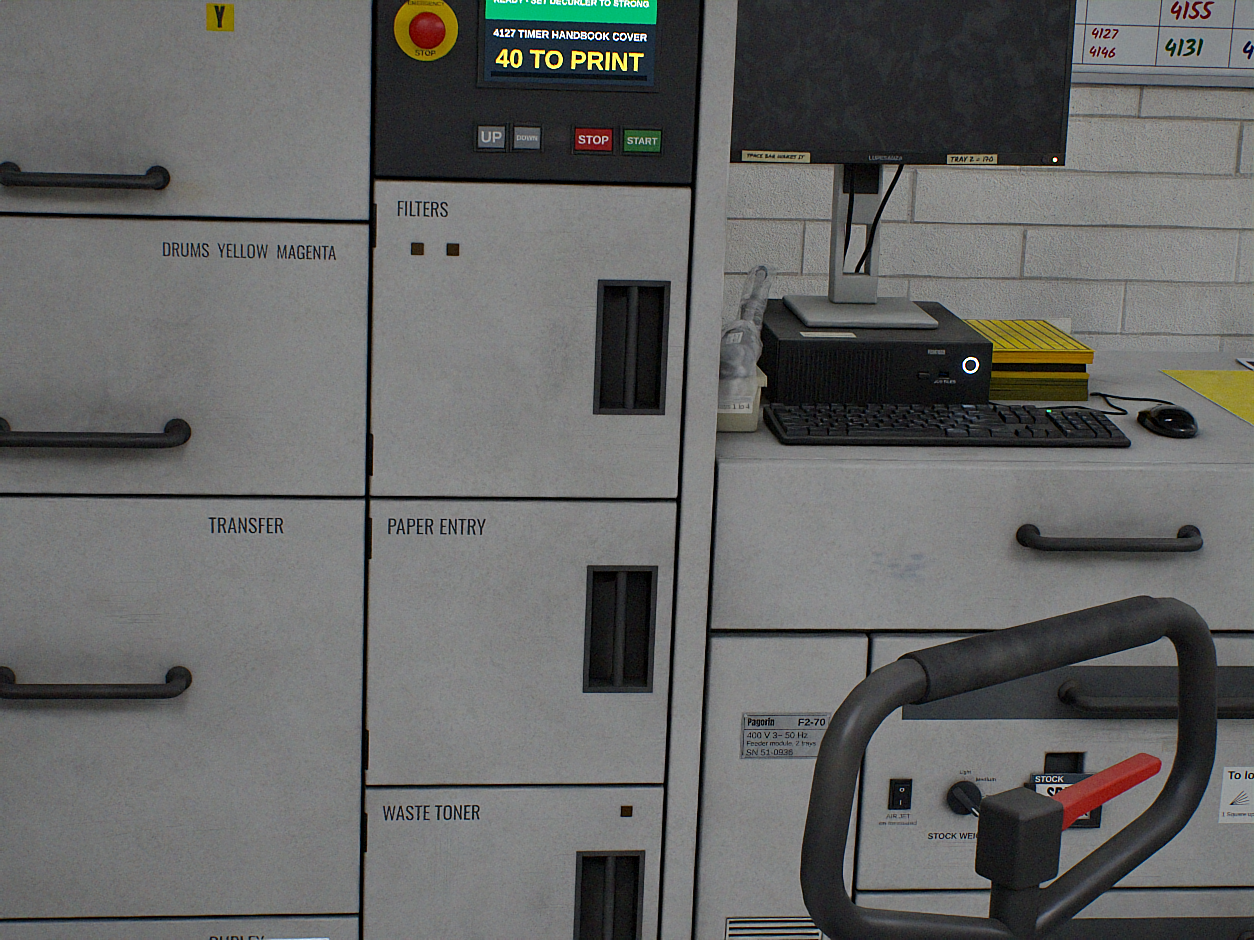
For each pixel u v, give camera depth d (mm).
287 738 2922
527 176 2791
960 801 3033
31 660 2862
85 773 2904
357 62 2738
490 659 2928
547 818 2987
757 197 4915
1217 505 3005
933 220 4969
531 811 2982
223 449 2827
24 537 2825
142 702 2890
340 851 2966
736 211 4917
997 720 3041
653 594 2931
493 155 2781
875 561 2971
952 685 1539
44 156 2723
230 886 2960
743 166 4897
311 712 2918
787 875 3059
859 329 3265
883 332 3251
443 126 2766
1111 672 3042
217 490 2838
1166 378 3508
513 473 2875
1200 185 5017
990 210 4978
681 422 2911
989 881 3094
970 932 1611
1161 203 5016
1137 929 3134
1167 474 2987
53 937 2949
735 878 3052
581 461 2881
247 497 2854
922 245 4979
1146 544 2955
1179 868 3120
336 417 2834
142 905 2953
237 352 2802
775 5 3174
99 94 2713
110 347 2783
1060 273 5028
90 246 2753
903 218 4960
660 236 2826
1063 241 5012
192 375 2802
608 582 2961
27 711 2877
